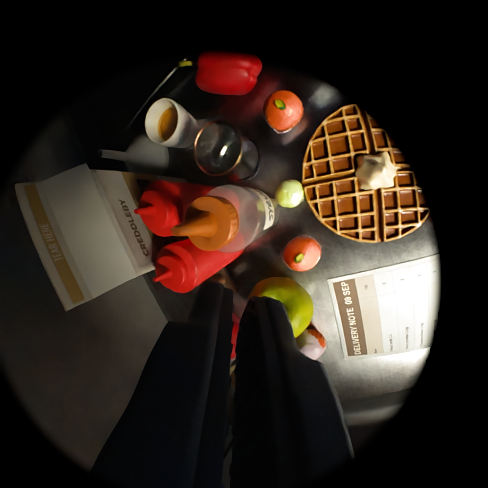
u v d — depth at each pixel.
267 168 0.277
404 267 0.234
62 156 0.336
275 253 0.314
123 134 0.366
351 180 0.225
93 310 0.305
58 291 0.170
